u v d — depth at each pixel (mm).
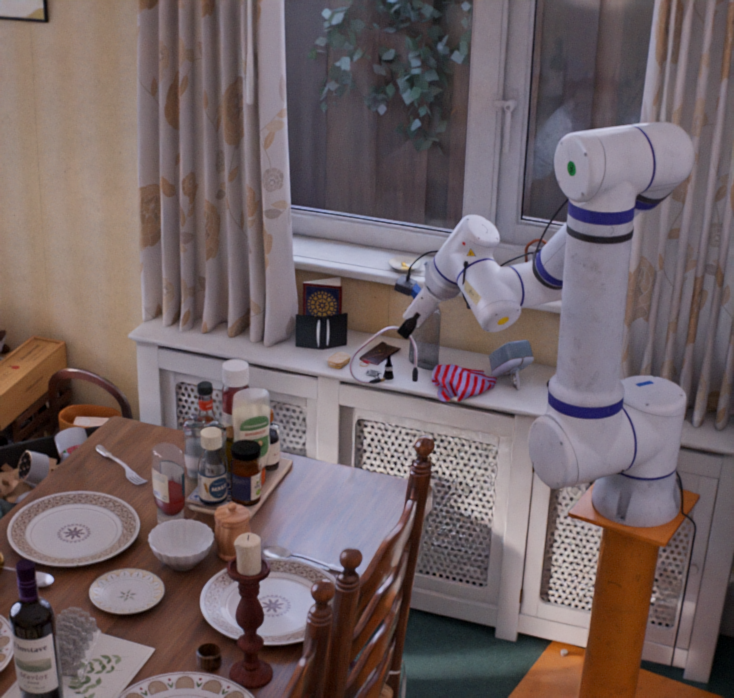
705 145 3104
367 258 3699
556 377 2857
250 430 2827
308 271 3715
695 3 2969
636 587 3107
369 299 3686
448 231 3699
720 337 3295
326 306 3660
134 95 3675
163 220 3596
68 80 3726
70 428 3549
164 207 3582
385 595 2431
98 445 3037
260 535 2759
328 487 2927
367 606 2398
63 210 3910
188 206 3562
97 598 2527
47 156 3853
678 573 3686
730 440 3252
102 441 3069
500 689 3499
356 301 3702
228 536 2645
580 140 2594
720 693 3485
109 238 3894
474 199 3612
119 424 3139
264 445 2861
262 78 3310
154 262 3715
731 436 3270
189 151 3502
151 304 3748
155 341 3655
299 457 3034
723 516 3306
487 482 3710
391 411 3510
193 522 2692
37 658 2169
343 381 3820
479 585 3903
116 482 2919
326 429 3601
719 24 2979
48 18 3665
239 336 3686
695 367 3350
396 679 2805
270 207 3461
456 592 3697
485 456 3672
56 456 3617
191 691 2307
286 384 3586
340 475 2971
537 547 3531
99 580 2573
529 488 3463
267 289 3558
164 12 3355
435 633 3703
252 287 3587
